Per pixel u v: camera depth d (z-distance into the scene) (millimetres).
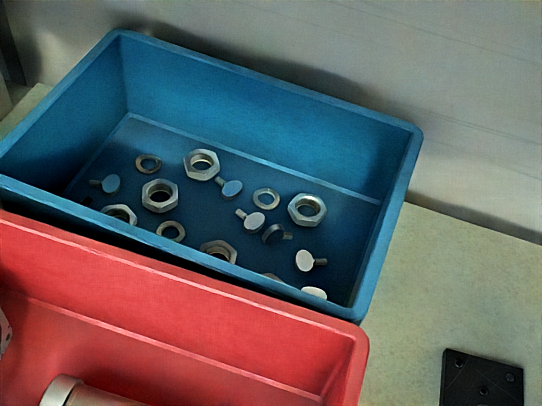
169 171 582
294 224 557
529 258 571
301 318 372
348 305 476
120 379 452
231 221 552
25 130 461
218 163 577
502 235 585
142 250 418
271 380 459
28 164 481
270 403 451
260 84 526
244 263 525
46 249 406
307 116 533
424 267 553
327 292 515
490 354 505
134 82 586
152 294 409
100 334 473
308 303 390
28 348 460
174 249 406
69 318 478
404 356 497
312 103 519
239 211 553
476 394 471
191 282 380
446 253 566
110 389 447
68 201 422
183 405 444
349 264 535
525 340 516
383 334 507
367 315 517
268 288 394
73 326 475
